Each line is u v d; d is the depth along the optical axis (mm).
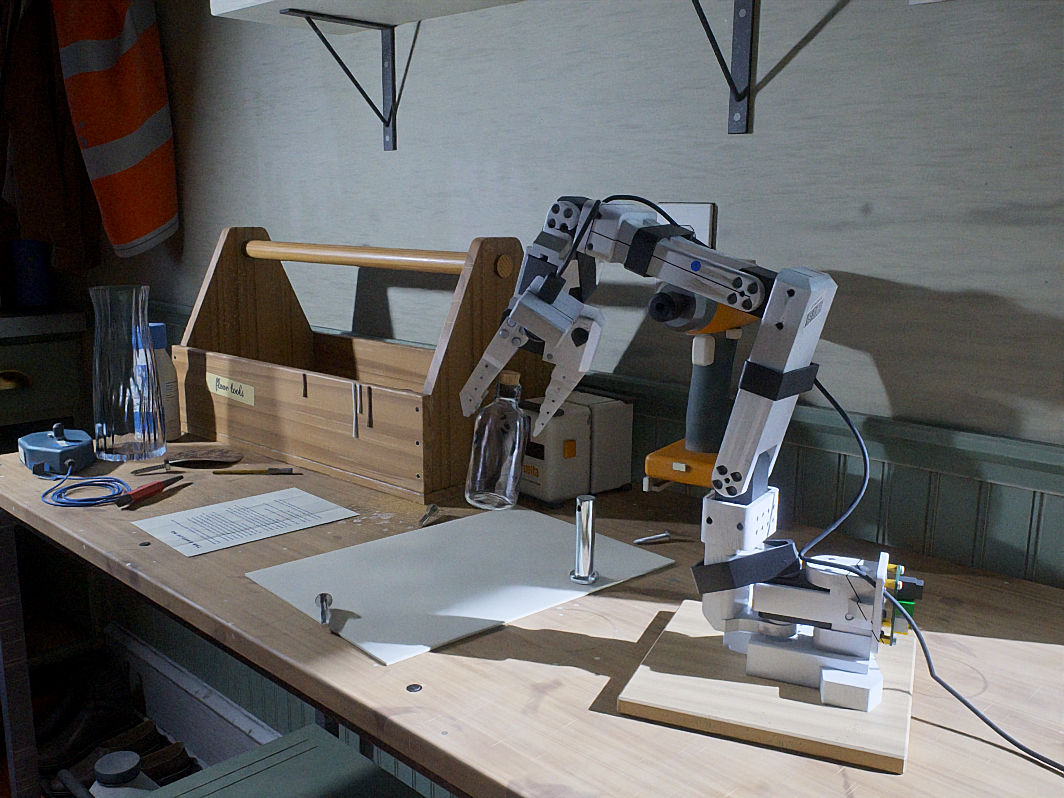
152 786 1565
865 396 931
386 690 623
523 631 711
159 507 990
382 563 835
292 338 1427
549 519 956
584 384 1156
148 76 1700
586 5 1095
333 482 1084
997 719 595
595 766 541
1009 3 797
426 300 1357
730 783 527
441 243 1319
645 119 1061
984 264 839
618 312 1124
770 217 974
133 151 1681
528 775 532
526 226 1206
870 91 887
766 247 981
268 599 764
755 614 637
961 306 858
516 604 753
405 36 1311
